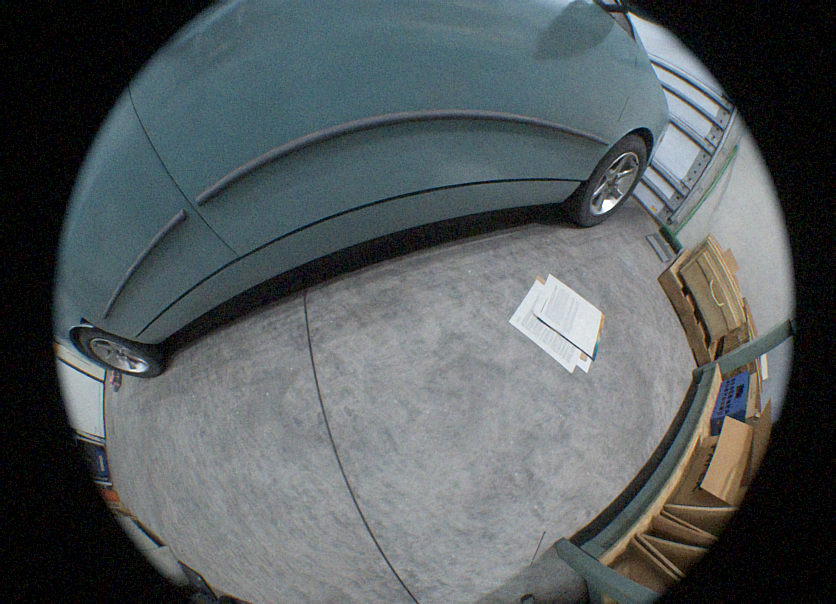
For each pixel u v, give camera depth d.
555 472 0.419
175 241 0.214
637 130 0.381
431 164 0.370
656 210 0.997
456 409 0.524
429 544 0.339
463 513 0.387
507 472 0.437
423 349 0.600
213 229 0.261
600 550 0.153
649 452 0.370
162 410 0.408
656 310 0.647
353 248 0.775
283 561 0.239
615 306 0.658
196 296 0.367
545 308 0.649
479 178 0.444
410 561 0.306
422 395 0.543
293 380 0.551
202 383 0.512
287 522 0.333
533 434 0.480
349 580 0.245
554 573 0.214
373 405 0.529
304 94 0.162
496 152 0.377
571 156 0.415
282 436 0.471
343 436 0.487
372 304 0.665
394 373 0.570
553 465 0.430
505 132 0.328
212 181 0.189
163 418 0.391
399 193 0.417
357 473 0.441
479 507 0.393
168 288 0.273
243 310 0.660
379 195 0.403
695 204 0.559
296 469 0.428
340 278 0.712
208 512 0.251
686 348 0.538
